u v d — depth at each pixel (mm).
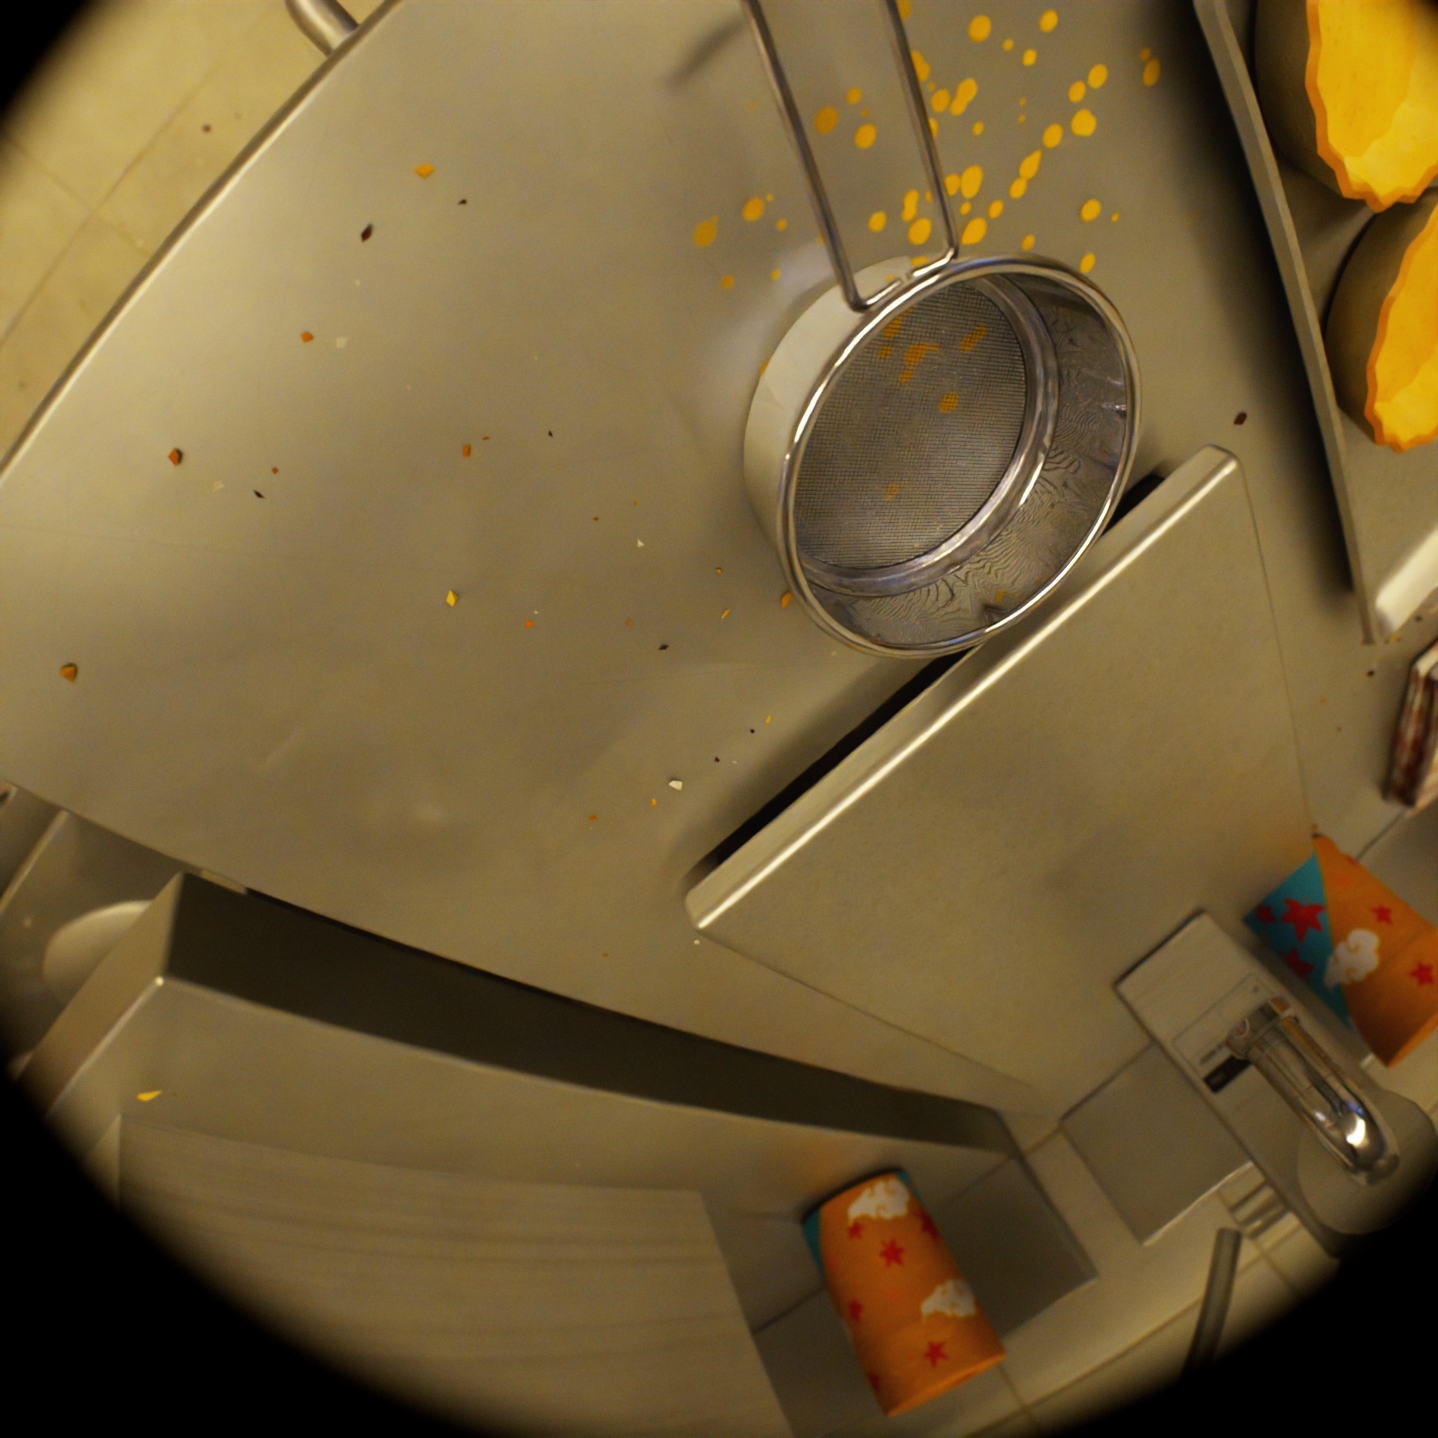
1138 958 353
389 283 129
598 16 121
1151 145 171
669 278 147
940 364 178
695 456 167
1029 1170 532
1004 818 241
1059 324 170
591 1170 308
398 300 131
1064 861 272
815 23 134
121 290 783
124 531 130
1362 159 186
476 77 119
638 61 127
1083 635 211
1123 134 167
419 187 124
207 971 192
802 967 240
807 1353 524
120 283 779
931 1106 495
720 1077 345
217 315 121
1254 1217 277
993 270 137
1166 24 157
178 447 128
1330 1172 180
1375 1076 445
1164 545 206
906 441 186
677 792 215
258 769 163
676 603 184
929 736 208
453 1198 264
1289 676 324
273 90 753
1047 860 266
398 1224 239
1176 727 256
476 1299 236
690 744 208
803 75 137
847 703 224
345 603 154
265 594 146
